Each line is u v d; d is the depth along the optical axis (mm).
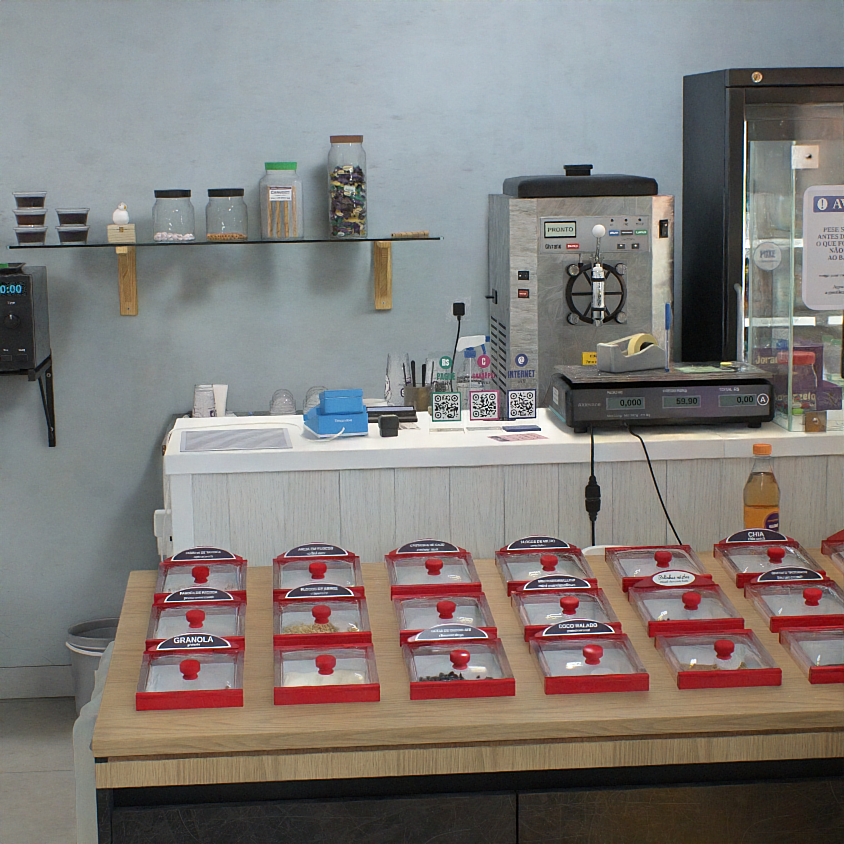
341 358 5674
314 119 5560
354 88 5556
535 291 5092
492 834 2571
